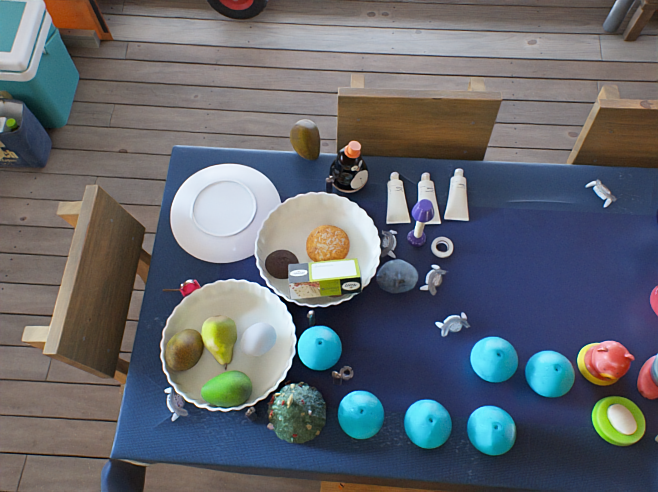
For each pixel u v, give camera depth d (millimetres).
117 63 2631
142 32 2695
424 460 1244
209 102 2545
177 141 2472
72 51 2658
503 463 1240
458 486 1271
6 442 2022
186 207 1463
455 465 1239
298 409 1157
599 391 1295
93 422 2041
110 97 2561
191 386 1305
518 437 1262
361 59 2621
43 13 2276
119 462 1313
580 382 1303
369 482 1374
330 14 2721
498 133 2461
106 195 1427
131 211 2349
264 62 2623
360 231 1442
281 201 1486
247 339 1283
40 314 2193
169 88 2576
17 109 2299
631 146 1551
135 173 2415
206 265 1423
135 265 1541
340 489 1509
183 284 1302
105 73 2610
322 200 1457
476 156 1629
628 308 1366
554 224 1449
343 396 1298
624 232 1438
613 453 1247
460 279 1398
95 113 2530
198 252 1428
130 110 2534
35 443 2018
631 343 1335
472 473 1233
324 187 1501
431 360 1325
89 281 1355
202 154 1541
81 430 2031
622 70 2571
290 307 1378
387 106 1506
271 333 1294
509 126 2474
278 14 2726
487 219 1457
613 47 2618
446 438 1203
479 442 1194
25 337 1295
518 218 1457
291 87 2570
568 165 1510
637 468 1235
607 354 1236
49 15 2316
